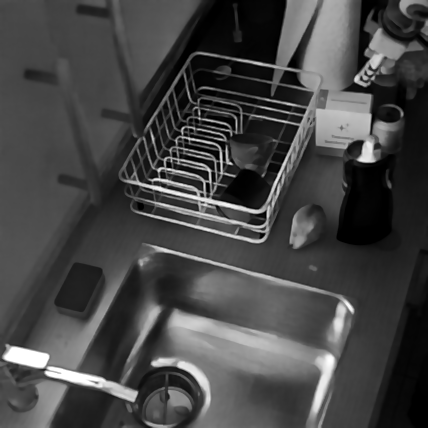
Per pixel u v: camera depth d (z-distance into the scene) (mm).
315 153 1723
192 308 1694
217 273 1573
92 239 1617
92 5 744
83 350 1454
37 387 1411
